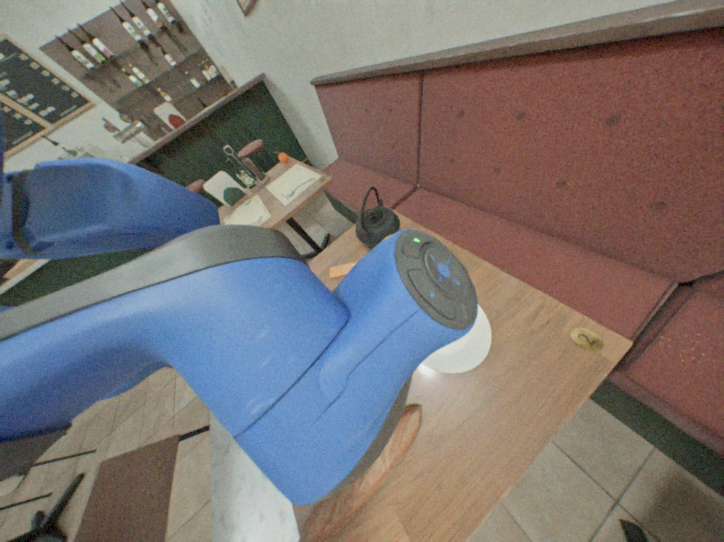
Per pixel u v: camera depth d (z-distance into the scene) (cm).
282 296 9.0
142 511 44.9
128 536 41.7
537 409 28.6
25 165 256.6
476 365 32.6
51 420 6.3
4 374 5.0
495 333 35.5
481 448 28.4
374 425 8.2
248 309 8.1
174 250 7.8
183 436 58.1
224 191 110.0
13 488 145.6
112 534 40.5
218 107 174.6
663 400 41.5
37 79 226.3
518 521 63.5
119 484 44.7
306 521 30.7
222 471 49.6
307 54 116.2
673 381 42.2
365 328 8.4
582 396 27.7
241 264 8.8
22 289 179.6
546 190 60.2
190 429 122.8
